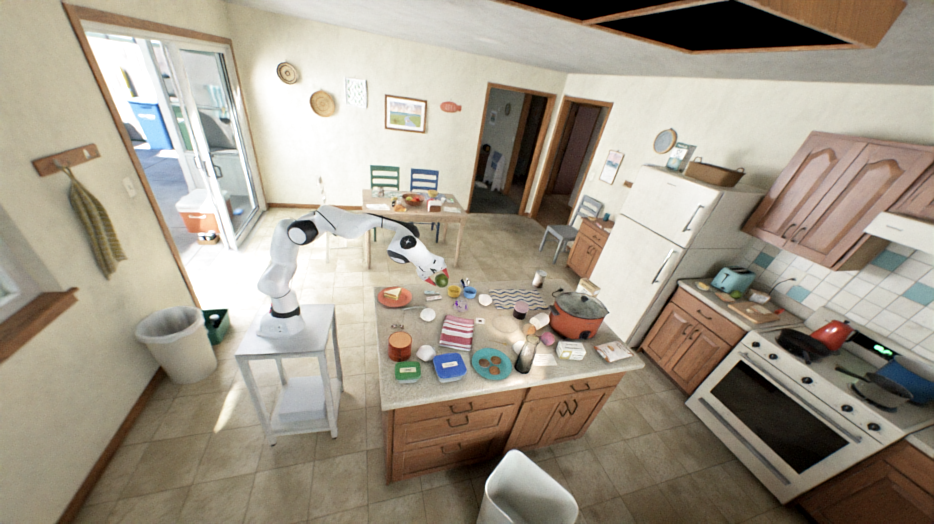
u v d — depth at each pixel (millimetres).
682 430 2383
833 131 2128
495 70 4490
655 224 2641
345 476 1780
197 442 1818
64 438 1444
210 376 2187
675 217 2469
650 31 1213
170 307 2046
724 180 2297
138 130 6390
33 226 1342
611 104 3981
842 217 1889
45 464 1356
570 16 1197
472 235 4915
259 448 1839
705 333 2416
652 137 3449
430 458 1648
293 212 4667
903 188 1671
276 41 3677
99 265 1668
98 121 1695
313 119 4223
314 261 3622
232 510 1576
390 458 1566
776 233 2199
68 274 1492
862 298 2027
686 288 2517
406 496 1741
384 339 1515
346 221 1222
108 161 1752
